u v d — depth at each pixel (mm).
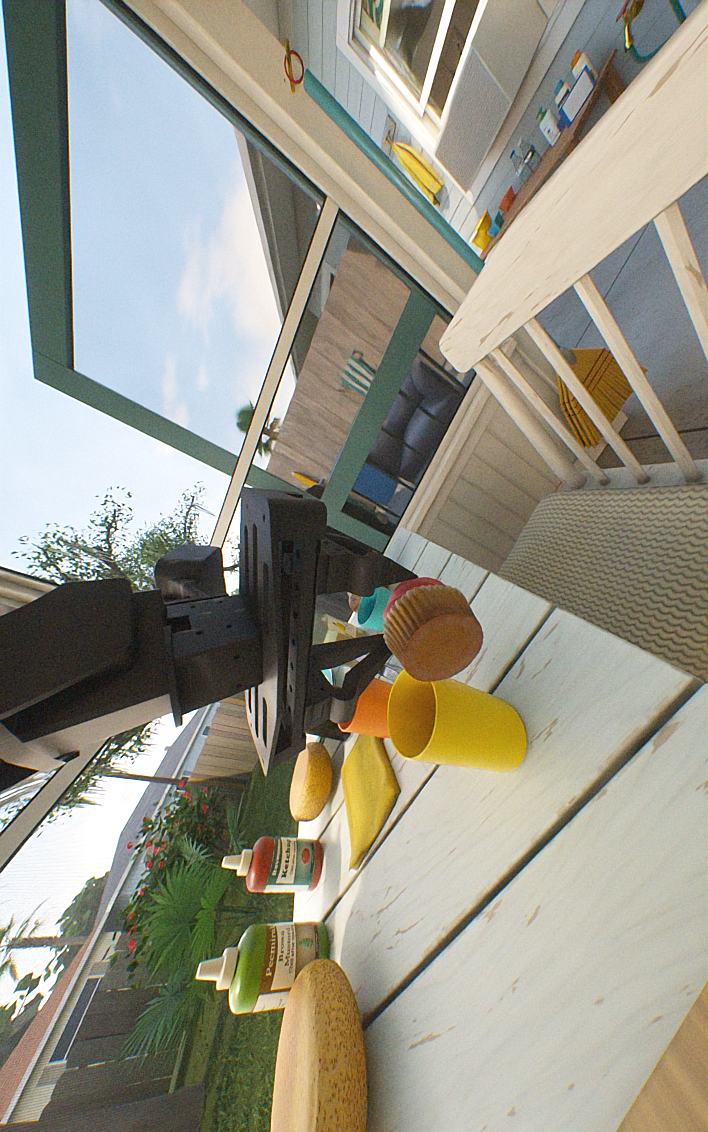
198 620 111
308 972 266
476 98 1473
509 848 203
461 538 1009
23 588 792
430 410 1753
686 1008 118
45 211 666
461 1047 184
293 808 460
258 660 110
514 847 200
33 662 66
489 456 917
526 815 201
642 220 211
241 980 292
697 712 147
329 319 3072
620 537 403
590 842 165
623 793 160
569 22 1285
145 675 84
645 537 374
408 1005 226
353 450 1017
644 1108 114
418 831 284
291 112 558
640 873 144
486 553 1054
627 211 212
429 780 297
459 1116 171
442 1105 181
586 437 900
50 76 572
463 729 190
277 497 90
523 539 576
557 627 233
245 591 126
